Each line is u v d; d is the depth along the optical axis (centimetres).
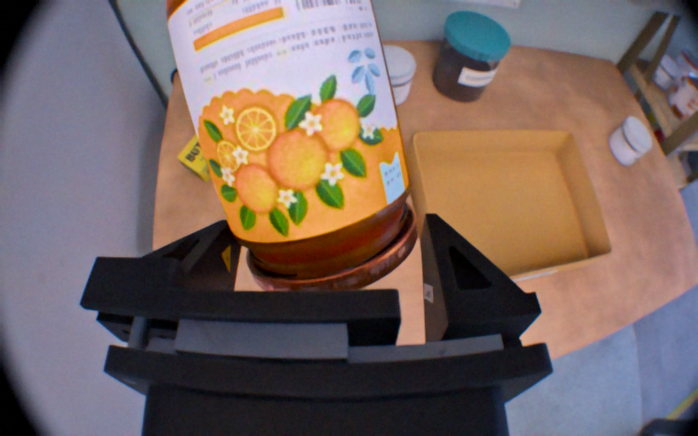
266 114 8.2
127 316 7.9
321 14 7.7
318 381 6.2
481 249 44.8
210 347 6.8
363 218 10.0
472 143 47.1
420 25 55.9
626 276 44.8
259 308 7.3
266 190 9.2
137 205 45.3
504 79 57.1
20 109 18.9
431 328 11.9
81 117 30.3
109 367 5.9
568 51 63.4
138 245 44.2
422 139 44.9
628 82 74.0
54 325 22.3
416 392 6.1
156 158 53.4
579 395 118.2
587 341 40.9
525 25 56.4
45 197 23.7
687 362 121.7
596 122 55.9
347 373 6.3
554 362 123.9
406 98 52.7
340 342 7.0
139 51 46.8
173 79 53.8
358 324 7.4
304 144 8.7
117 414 28.4
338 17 8.0
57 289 24.1
